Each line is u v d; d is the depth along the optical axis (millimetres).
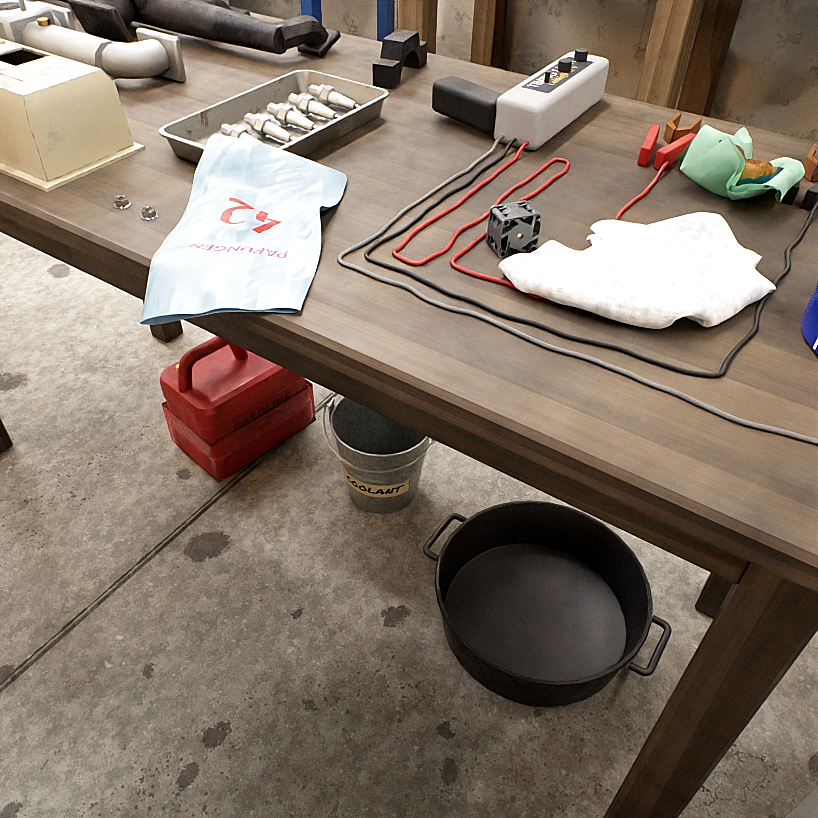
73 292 2041
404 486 1428
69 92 760
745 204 772
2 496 1499
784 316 624
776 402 543
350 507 1492
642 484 485
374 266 672
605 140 888
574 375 562
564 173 816
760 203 774
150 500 1497
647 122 932
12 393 1730
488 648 1264
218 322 769
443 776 1110
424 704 1192
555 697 1156
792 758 1137
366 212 747
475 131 902
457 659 1244
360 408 1486
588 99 933
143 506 1486
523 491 1530
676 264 615
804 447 509
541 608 1323
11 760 1118
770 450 506
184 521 1459
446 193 771
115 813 1065
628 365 572
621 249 638
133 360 1826
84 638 1269
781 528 456
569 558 1404
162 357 1837
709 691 642
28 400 1713
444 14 2751
